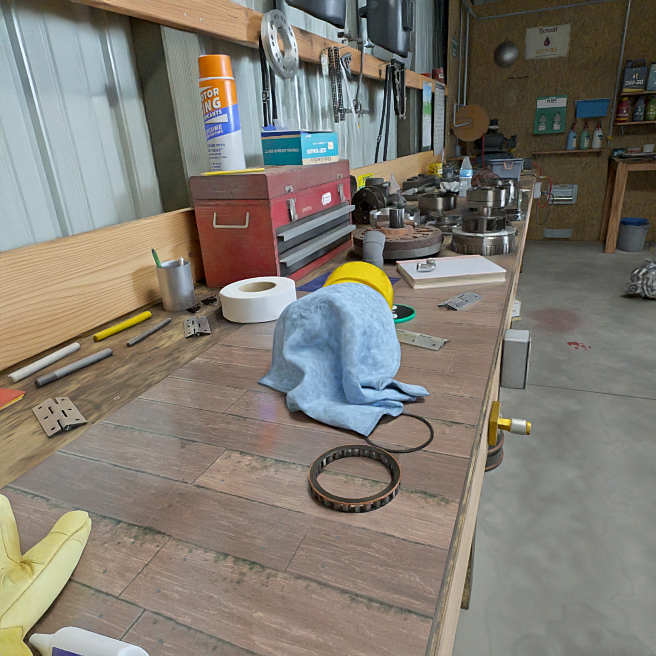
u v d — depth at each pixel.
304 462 0.544
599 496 1.740
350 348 0.629
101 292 0.991
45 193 1.025
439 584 0.388
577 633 1.280
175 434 0.613
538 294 3.834
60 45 1.007
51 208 1.041
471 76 5.255
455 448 0.552
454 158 4.396
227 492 0.505
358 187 2.340
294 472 0.529
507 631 1.296
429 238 1.341
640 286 3.529
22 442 0.620
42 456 0.589
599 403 2.310
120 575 0.415
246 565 0.417
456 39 4.324
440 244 1.402
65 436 0.628
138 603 0.388
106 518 0.480
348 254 1.492
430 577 0.395
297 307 0.681
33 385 0.772
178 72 1.193
